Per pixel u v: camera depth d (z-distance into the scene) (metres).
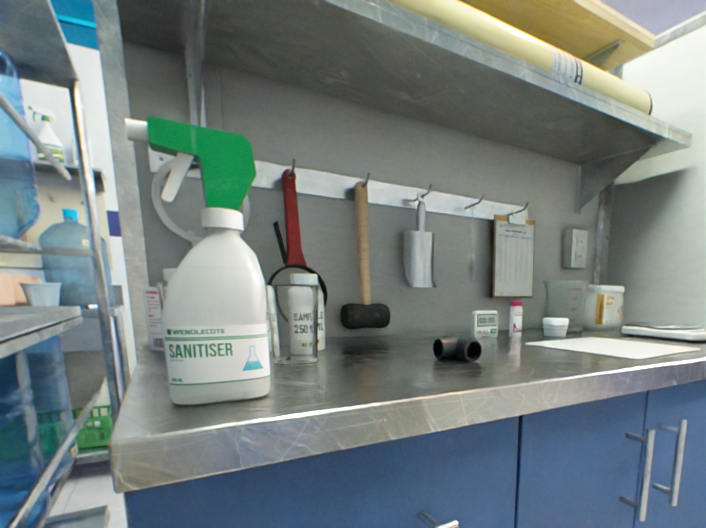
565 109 0.925
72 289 2.350
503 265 1.162
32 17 0.866
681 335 1.011
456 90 0.848
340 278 0.959
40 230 2.243
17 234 2.198
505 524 0.553
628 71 1.302
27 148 2.176
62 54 1.003
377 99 0.894
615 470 0.676
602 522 0.679
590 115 0.953
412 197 1.020
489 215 1.155
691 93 1.158
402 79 0.808
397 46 0.700
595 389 0.580
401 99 0.892
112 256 2.433
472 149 1.096
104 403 2.523
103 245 2.394
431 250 1.011
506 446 0.531
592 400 0.581
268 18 0.634
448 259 1.110
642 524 0.752
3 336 0.623
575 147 1.162
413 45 0.696
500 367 0.607
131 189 0.730
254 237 0.849
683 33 1.159
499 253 1.149
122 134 0.712
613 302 1.265
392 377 0.522
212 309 0.371
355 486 0.422
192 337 0.367
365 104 0.919
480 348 0.657
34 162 2.060
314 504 0.401
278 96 0.832
